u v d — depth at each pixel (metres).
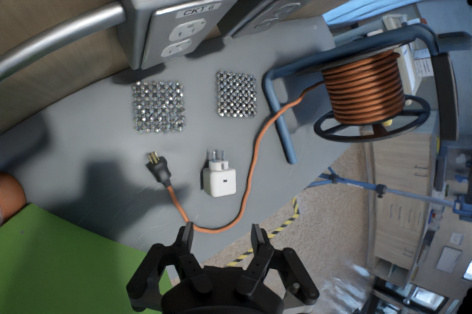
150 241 0.368
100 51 0.222
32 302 0.128
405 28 0.149
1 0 0.068
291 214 1.558
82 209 0.326
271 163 0.443
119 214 0.347
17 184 0.276
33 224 0.247
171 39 0.156
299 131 0.465
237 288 0.109
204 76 0.380
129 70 0.336
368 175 1.968
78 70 0.240
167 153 0.368
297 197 1.563
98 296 0.194
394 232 1.678
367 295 2.746
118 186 0.344
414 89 0.722
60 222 0.300
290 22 0.442
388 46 0.181
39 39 0.103
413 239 1.384
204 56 0.377
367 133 1.800
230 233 0.422
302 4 0.178
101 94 0.325
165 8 0.108
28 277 0.154
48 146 0.302
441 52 0.114
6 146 0.275
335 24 1.439
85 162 0.324
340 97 0.310
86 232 0.321
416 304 1.542
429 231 1.233
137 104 0.339
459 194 0.960
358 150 1.855
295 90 0.454
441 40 0.102
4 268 0.140
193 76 0.373
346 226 1.903
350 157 1.802
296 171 0.471
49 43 0.107
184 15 0.121
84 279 0.209
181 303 0.107
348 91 0.287
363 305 2.793
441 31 0.729
